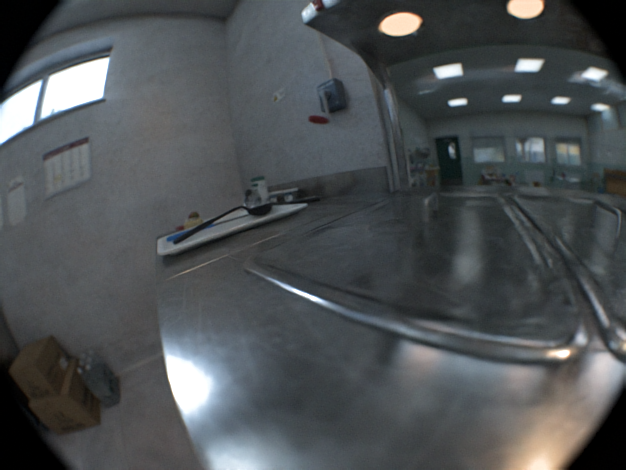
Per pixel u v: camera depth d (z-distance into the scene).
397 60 0.445
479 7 0.116
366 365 0.076
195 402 0.058
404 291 0.124
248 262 0.222
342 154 0.791
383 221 0.310
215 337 0.107
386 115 0.633
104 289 0.740
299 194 1.023
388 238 0.231
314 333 0.104
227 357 0.090
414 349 0.077
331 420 0.052
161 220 1.059
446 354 0.067
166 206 1.079
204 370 0.079
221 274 0.211
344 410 0.055
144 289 0.966
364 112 0.655
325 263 0.195
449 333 0.074
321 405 0.059
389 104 0.512
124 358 0.764
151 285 1.007
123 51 0.521
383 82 0.484
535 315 0.057
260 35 0.840
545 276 0.076
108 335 0.708
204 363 0.084
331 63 0.652
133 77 0.685
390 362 0.074
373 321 0.101
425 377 0.060
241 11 0.857
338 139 0.778
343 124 0.736
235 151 1.417
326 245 0.247
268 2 0.679
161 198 1.047
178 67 0.917
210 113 1.211
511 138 4.037
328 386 0.068
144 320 0.942
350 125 0.716
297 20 0.641
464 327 0.073
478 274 0.115
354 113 0.684
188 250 0.349
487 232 0.179
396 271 0.153
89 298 0.641
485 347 0.057
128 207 0.878
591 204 0.128
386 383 0.064
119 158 0.783
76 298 0.557
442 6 0.163
